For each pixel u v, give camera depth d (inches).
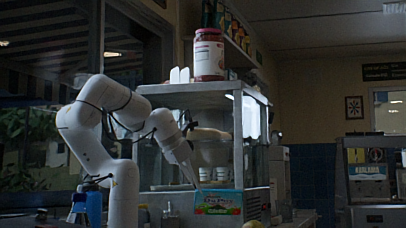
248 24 195.09
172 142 67.79
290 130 256.06
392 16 192.05
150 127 68.00
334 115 253.34
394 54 252.09
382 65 252.49
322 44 230.40
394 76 250.60
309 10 182.14
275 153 141.72
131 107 65.00
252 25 198.44
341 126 251.86
